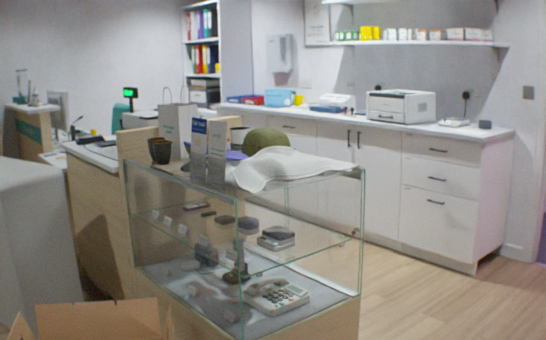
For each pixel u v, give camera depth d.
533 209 2.919
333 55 4.165
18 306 2.169
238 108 4.497
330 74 4.234
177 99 5.491
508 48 2.894
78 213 2.888
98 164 2.314
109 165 2.199
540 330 2.176
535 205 2.907
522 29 2.781
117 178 2.212
